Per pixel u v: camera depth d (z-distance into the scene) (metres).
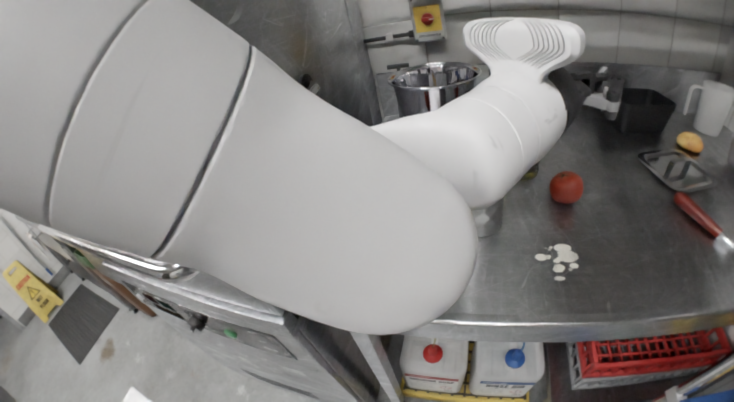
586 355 0.600
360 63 0.757
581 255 0.360
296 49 0.447
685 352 0.475
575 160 0.535
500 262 0.398
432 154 0.157
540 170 0.539
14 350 1.421
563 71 0.183
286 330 0.412
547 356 0.746
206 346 0.850
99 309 1.710
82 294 1.903
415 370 0.791
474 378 0.773
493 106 0.147
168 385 1.168
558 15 0.590
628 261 0.321
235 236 0.060
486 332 0.338
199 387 1.150
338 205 0.072
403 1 0.702
